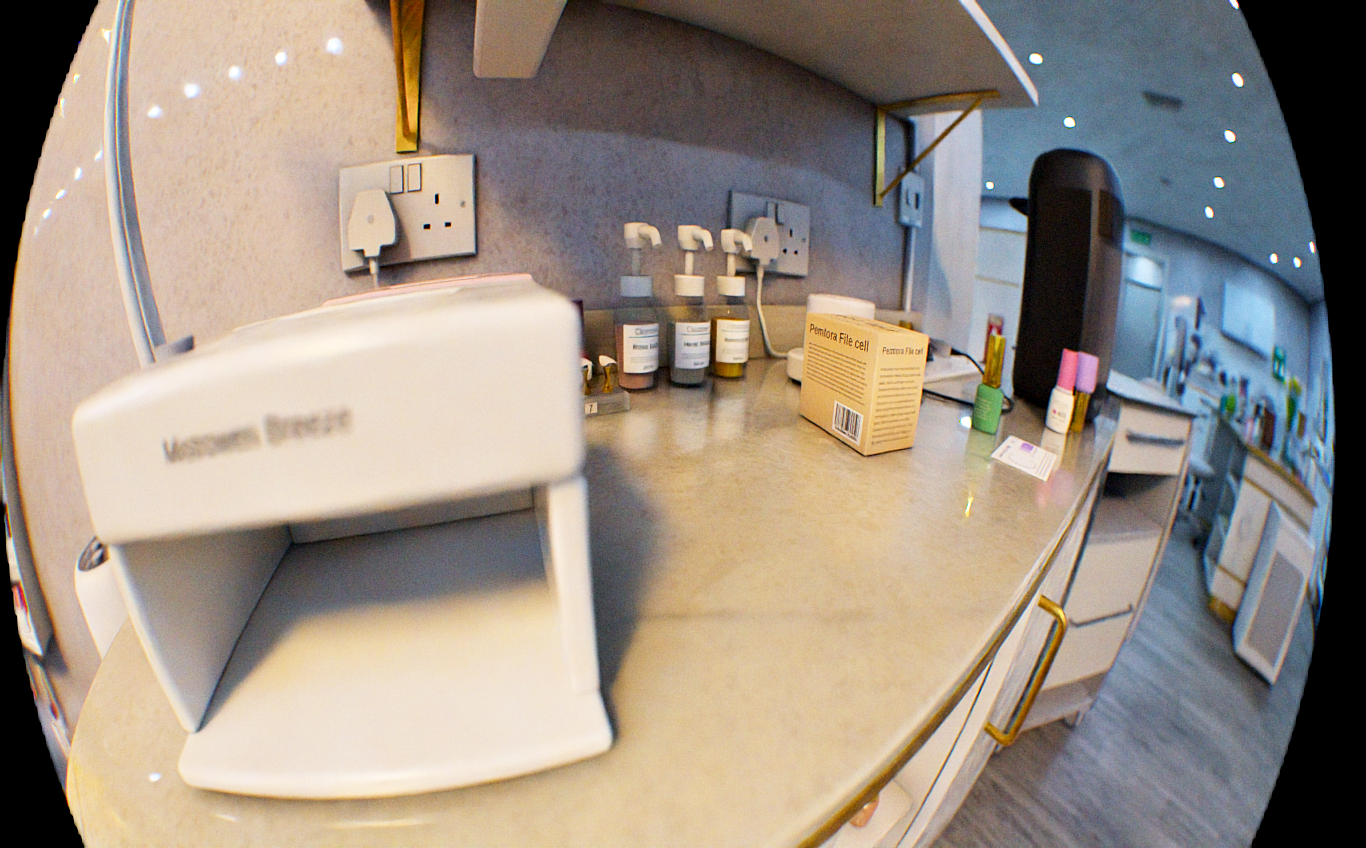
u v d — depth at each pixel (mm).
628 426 335
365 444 68
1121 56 1082
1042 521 204
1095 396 373
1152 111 1261
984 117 2908
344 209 311
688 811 93
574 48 377
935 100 487
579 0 361
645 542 200
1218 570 843
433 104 331
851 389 299
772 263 556
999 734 314
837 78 515
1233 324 1854
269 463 60
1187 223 2240
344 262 324
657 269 493
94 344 159
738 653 142
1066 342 386
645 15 397
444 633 126
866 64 451
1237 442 867
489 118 362
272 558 131
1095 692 754
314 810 71
